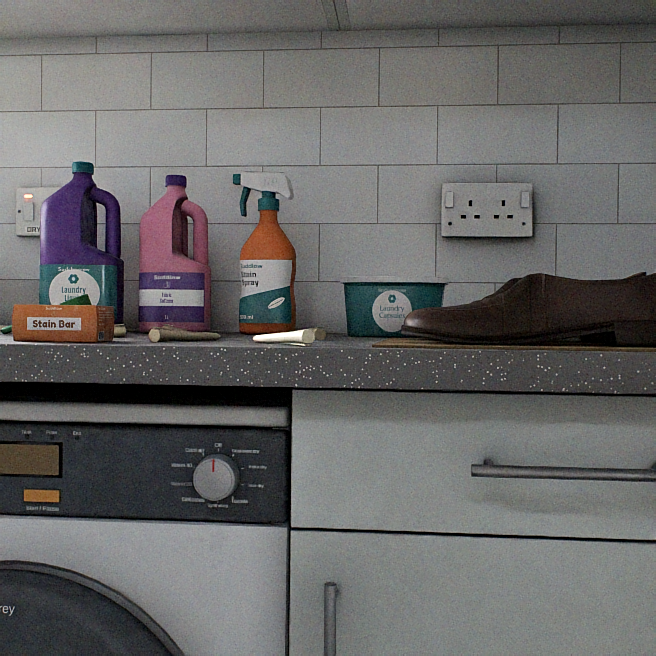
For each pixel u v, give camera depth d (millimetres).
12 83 1419
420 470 791
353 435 796
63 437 852
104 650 809
